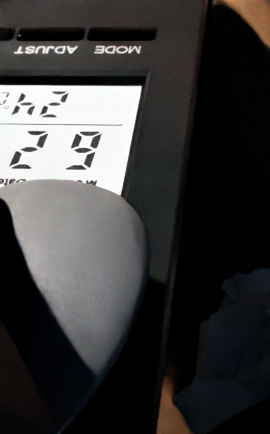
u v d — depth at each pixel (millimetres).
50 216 97
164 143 145
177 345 245
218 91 209
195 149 211
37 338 88
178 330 243
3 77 163
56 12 174
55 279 91
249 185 219
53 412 88
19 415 67
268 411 126
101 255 94
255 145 214
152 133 147
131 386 113
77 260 92
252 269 231
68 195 100
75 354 88
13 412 67
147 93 154
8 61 164
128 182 139
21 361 73
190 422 220
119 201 103
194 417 216
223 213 224
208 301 237
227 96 209
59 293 90
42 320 89
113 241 96
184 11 171
